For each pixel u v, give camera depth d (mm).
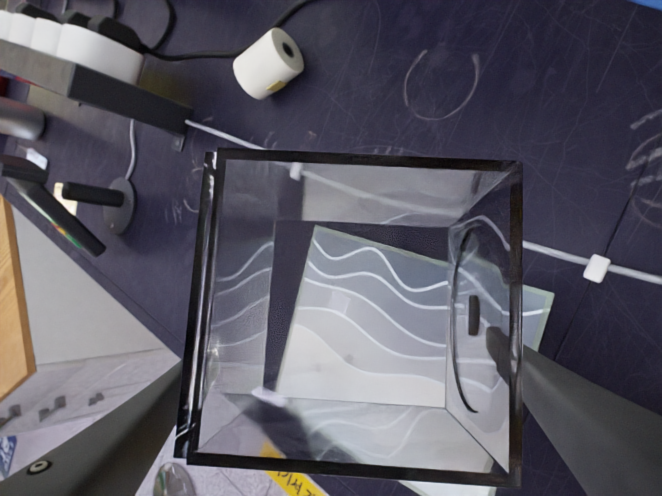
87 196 636
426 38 408
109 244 707
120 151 706
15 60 572
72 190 617
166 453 2034
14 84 982
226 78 567
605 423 74
